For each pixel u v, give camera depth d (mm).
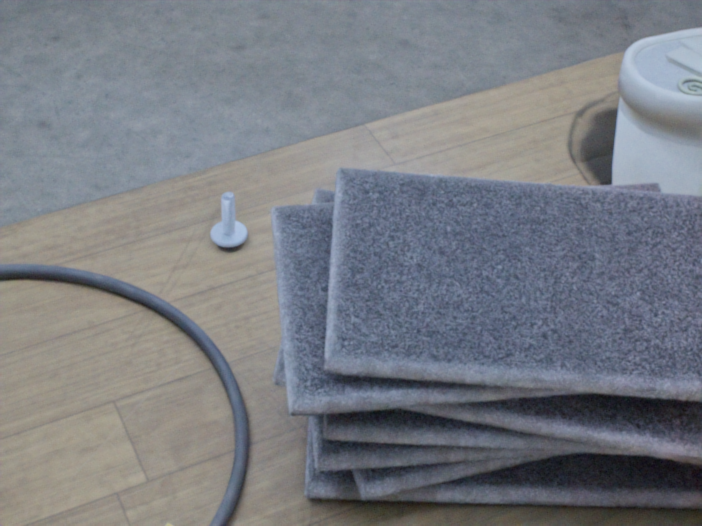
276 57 2683
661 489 486
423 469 482
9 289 580
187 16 2803
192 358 549
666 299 475
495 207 499
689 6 2848
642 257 489
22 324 563
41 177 2380
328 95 2580
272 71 2644
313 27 2771
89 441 514
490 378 456
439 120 678
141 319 566
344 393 457
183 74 2635
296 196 630
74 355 550
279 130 2492
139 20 2791
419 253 484
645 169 591
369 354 458
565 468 494
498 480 489
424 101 2566
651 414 467
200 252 599
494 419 466
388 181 505
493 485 488
